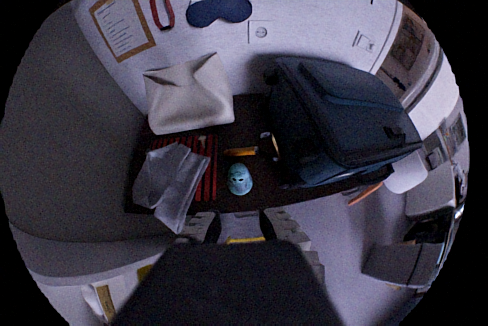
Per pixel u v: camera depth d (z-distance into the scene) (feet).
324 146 0.528
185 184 1.161
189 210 1.089
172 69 1.212
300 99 0.671
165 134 1.509
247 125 1.457
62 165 0.518
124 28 0.610
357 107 0.611
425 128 1.322
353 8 0.420
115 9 0.368
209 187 1.168
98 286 0.277
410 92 1.229
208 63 1.030
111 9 0.341
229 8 0.650
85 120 0.783
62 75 0.366
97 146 0.960
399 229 2.031
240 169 0.790
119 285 0.378
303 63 0.772
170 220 1.051
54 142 0.431
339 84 0.632
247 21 0.855
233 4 0.620
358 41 0.776
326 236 2.689
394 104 0.572
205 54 1.164
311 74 0.704
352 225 2.666
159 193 1.140
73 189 0.610
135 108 1.626
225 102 1.219
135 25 0.637
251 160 1.262
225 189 1.155
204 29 0.899
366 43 0.740
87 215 0.702
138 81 1.273
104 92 0.996
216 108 1.329
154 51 0.991
